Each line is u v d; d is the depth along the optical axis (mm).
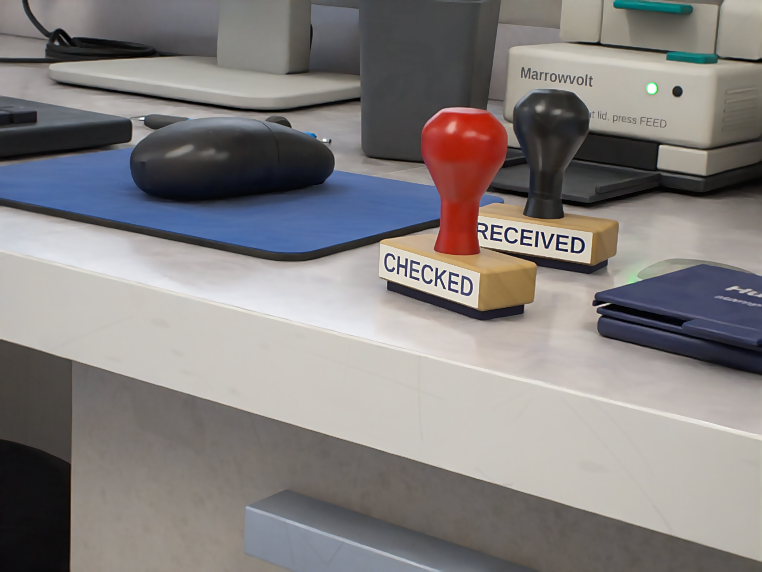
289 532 607
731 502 478
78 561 720
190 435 665
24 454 1174
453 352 542
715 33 910
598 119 895
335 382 561
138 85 1161
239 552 659
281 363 575
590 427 503
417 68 918
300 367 570
